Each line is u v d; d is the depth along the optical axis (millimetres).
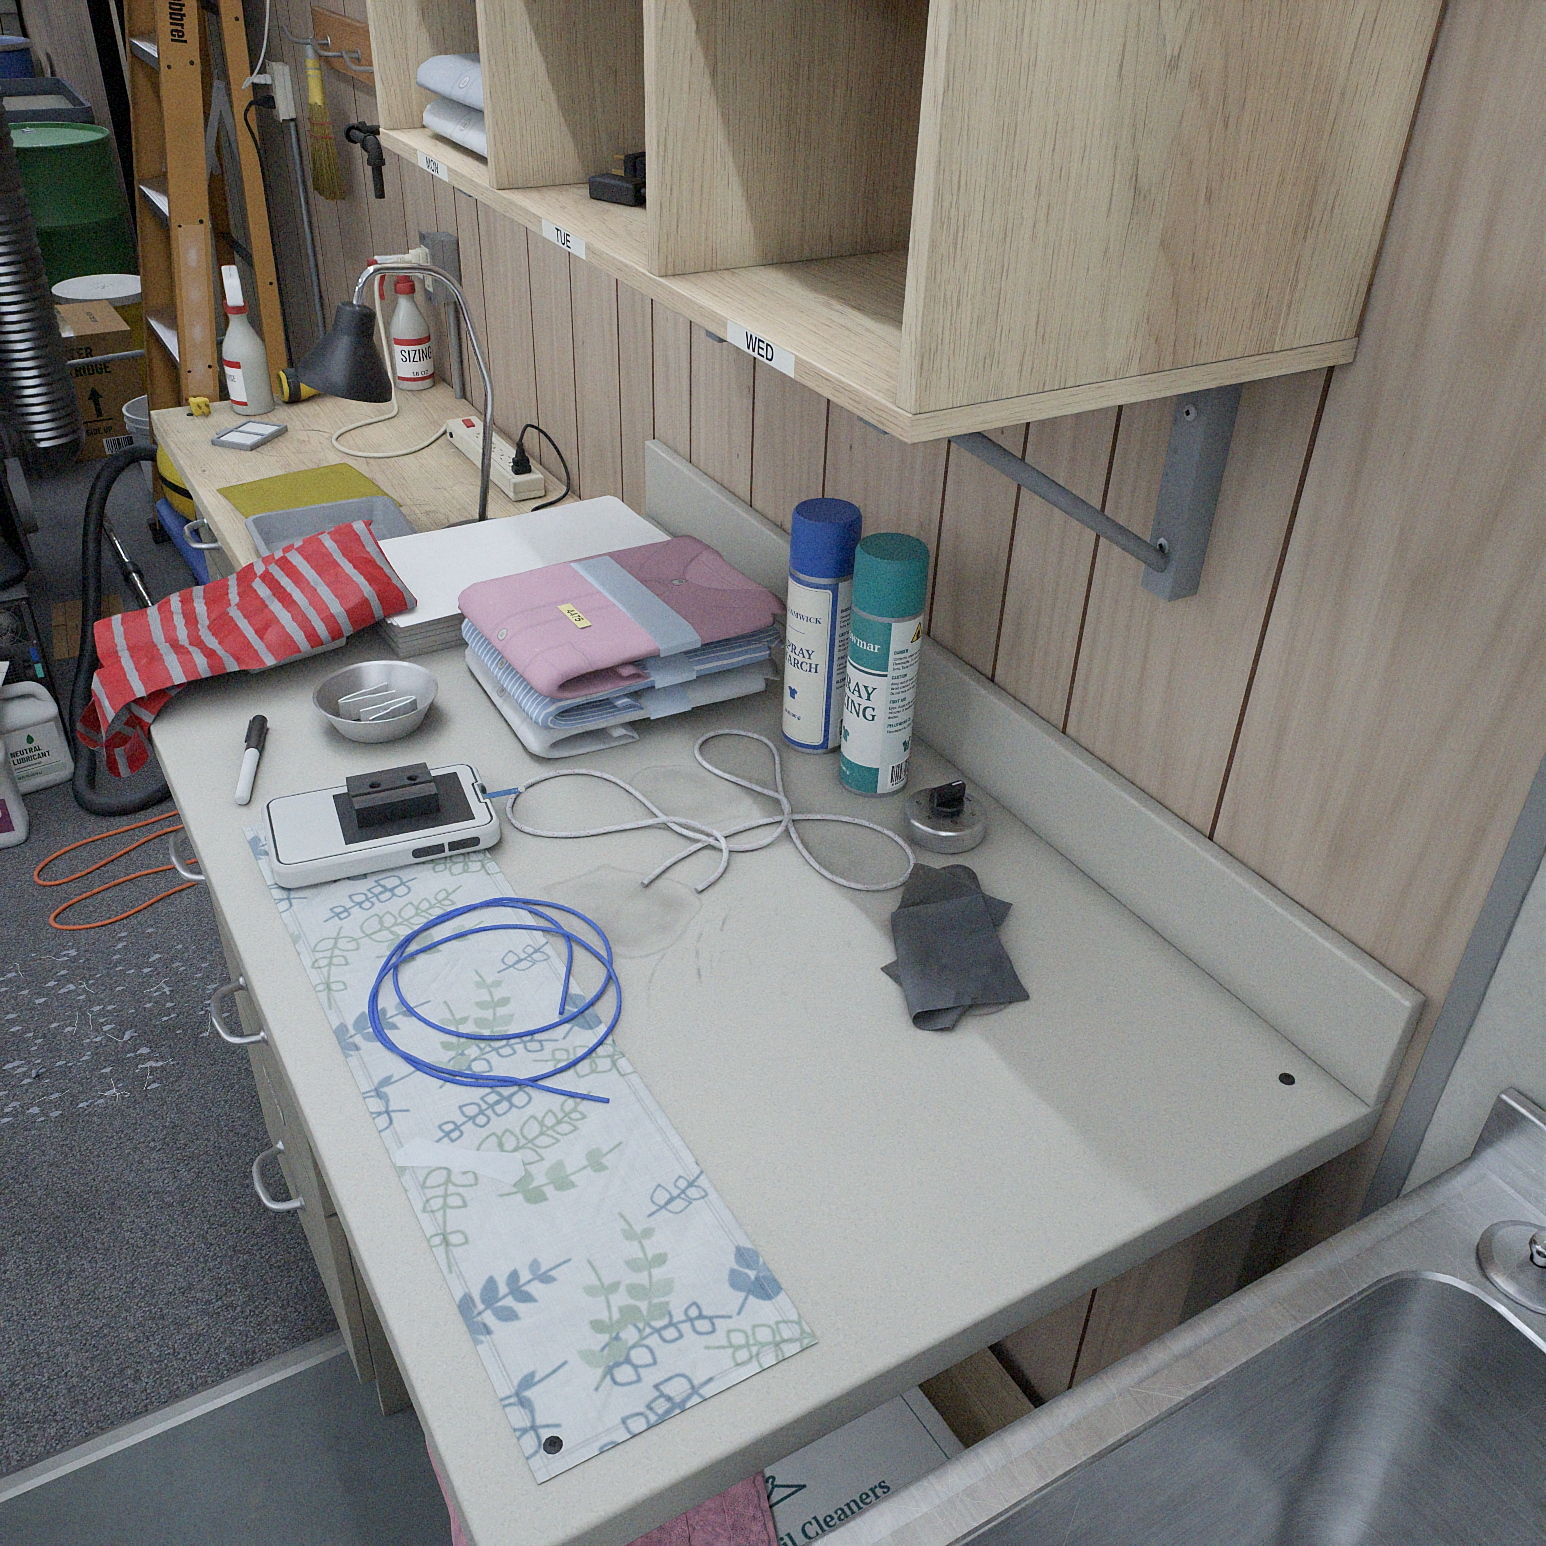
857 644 1230
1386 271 846
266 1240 1916
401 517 1896
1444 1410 896
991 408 744
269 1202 1701
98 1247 1898
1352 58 751
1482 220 786
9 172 3167
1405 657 904
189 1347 1778
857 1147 953
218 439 2192
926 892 1169
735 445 1622
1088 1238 897
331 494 2048
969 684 1295
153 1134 2064
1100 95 681
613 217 1070
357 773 1309
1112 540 988
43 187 4528
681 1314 839
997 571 1254
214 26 3369
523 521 1683
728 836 1246
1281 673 998
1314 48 734
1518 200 766
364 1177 918
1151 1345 811
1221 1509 896
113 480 3104
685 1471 760
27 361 3347
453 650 1512
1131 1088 1008
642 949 1116
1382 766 942
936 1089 1000
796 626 1299
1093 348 760
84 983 2324
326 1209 1487
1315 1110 996
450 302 2326
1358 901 990
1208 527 1017
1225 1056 1038
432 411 2362
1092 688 1182
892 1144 957
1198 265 769
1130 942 1144
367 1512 1612
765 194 938
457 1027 1034
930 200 663
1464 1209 903
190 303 3054
